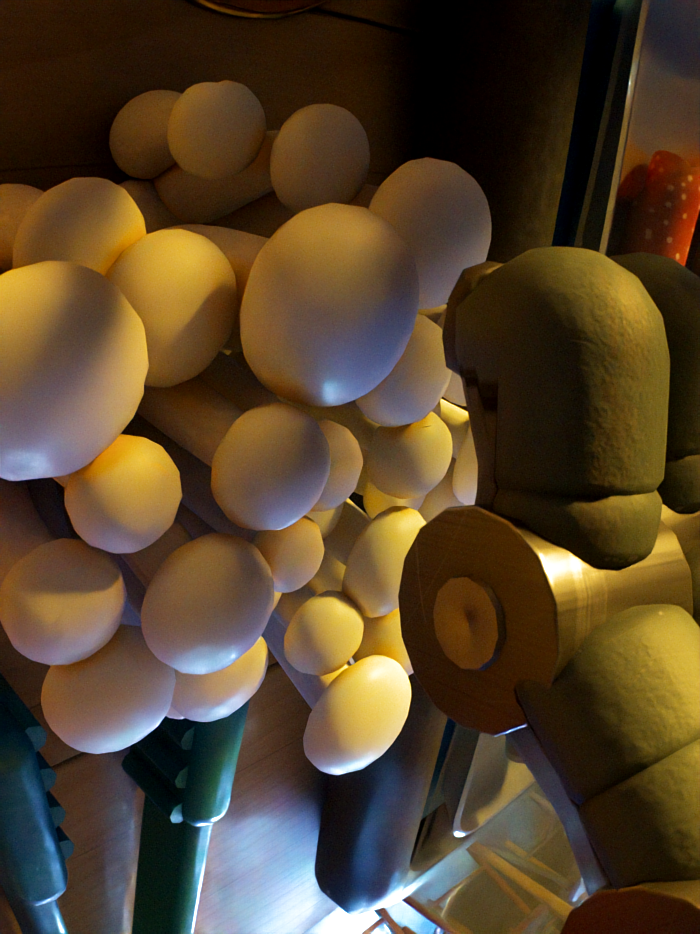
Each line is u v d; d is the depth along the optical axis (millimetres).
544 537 52
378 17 136
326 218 76
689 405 65
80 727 85
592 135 154
